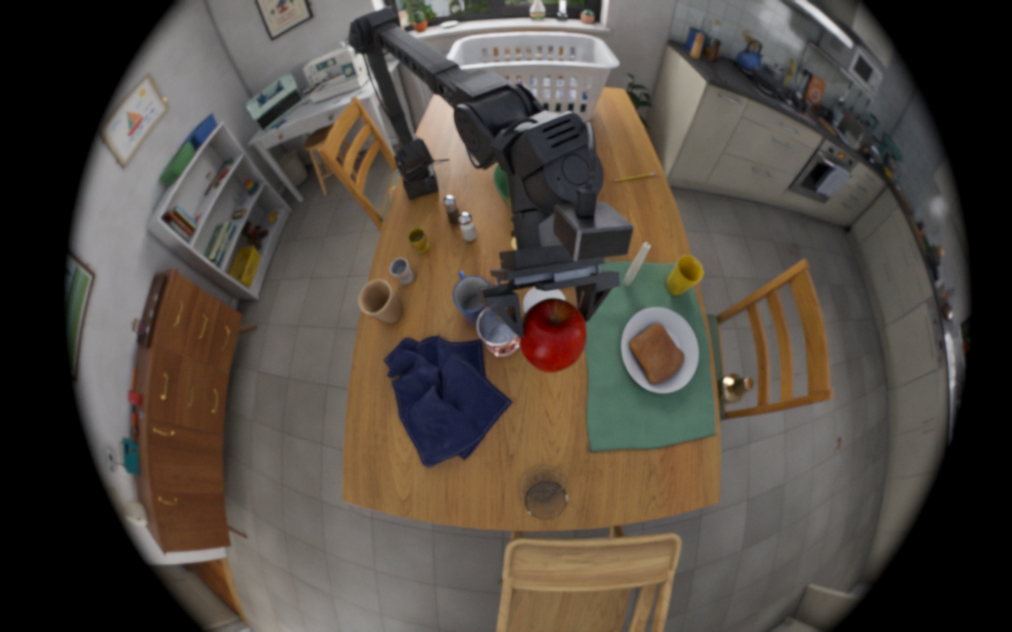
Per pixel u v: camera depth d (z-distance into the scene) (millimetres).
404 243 777
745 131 1205
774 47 919
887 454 759
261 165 1671
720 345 939
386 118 1865
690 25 1054
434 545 1036
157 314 659
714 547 923
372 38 335
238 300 1587
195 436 783
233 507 971
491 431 582
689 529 996
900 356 882
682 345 627
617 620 481
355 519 1068
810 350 518
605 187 834
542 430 580
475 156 288
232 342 1223
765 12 708
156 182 647
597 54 846
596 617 495
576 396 605
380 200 1850
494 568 988
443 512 510
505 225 785
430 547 1030
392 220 813
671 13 1022
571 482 532
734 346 1360
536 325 298
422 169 773
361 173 1055
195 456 735
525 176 239
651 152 908
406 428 584
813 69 876
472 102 243
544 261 277
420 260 752
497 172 739
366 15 298
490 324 640
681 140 1406
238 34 729
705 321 657
